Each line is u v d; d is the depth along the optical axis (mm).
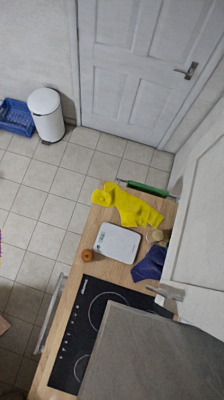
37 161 2239
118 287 1098
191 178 632
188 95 1510
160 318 434
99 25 1224
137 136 2205
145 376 344
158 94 1608
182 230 588
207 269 408
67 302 1085
